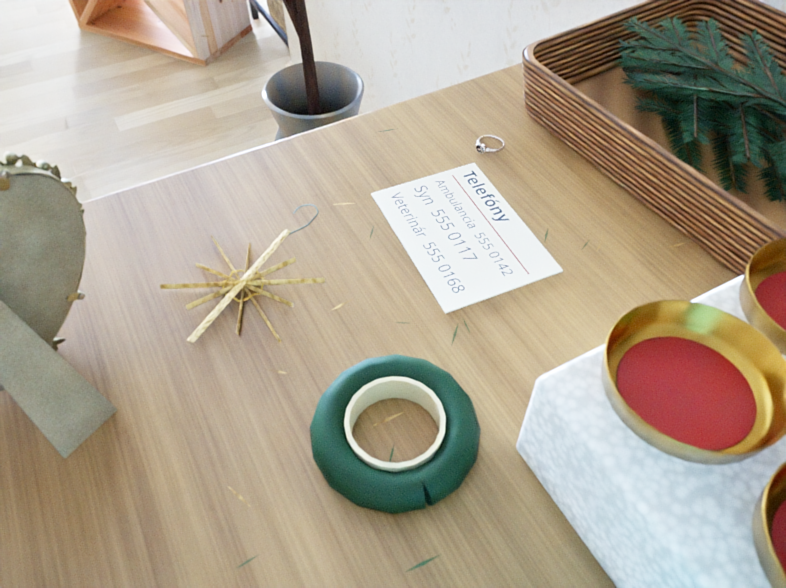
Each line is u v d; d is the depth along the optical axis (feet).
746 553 0.657
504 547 0.852
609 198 1.298
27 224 0.838
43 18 6.901
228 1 6.265
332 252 1.207
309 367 1.039
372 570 0.835
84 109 5.824
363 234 1.238
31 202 0.824
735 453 0.635
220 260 1.196
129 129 5.627
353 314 1.110
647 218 1.259
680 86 1.285
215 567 0.840
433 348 1.061
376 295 1.137
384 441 0.953
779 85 1.283
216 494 0.903
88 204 1.299
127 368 1.042
